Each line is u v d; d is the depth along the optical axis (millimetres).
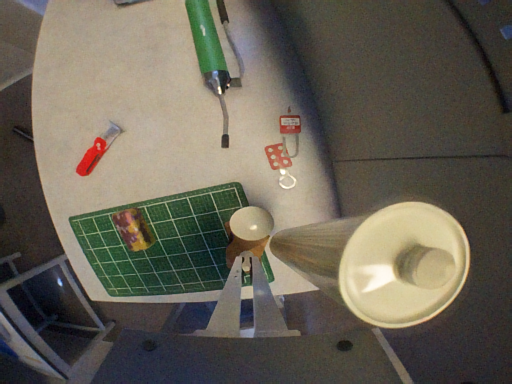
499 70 75
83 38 460
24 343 664
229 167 485
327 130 435
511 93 74
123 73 470
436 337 154
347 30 212
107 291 547
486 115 97
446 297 56
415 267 50
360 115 280
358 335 72
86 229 524
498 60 71
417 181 197
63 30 457
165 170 494
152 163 494
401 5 112
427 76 135
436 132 152
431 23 99
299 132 450
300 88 455
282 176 478
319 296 1309
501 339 74
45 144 504
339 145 395
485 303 104
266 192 488
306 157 474
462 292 134
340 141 384
